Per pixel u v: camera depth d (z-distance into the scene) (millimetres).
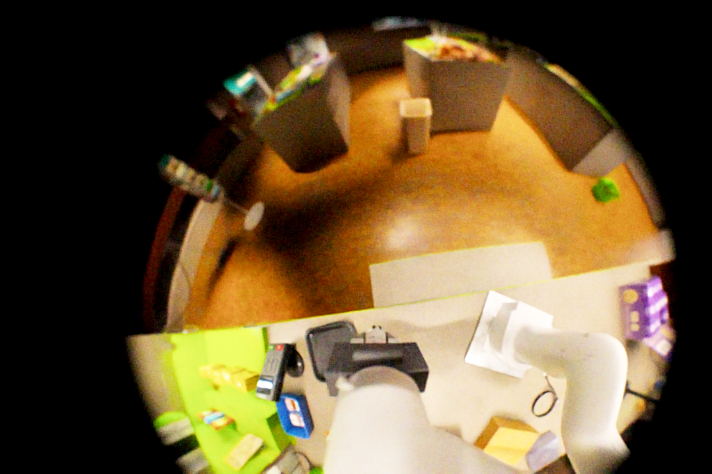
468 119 1248
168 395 228
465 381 370
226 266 1746
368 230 1458
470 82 774
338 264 1470
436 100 1031
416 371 154
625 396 246
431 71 706
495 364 352
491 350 350
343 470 52
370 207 1476
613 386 75
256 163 1902
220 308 1710
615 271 313
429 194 1413
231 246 1761
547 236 1237
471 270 628
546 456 266
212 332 509
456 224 1361
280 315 1523
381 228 1444
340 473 52
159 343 184
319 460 400
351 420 81
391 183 1472
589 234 1152
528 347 226
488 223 1325
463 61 561
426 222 1396
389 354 165
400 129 1534
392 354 165
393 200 1452
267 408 406
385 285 666
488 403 356
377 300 666
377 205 1469
